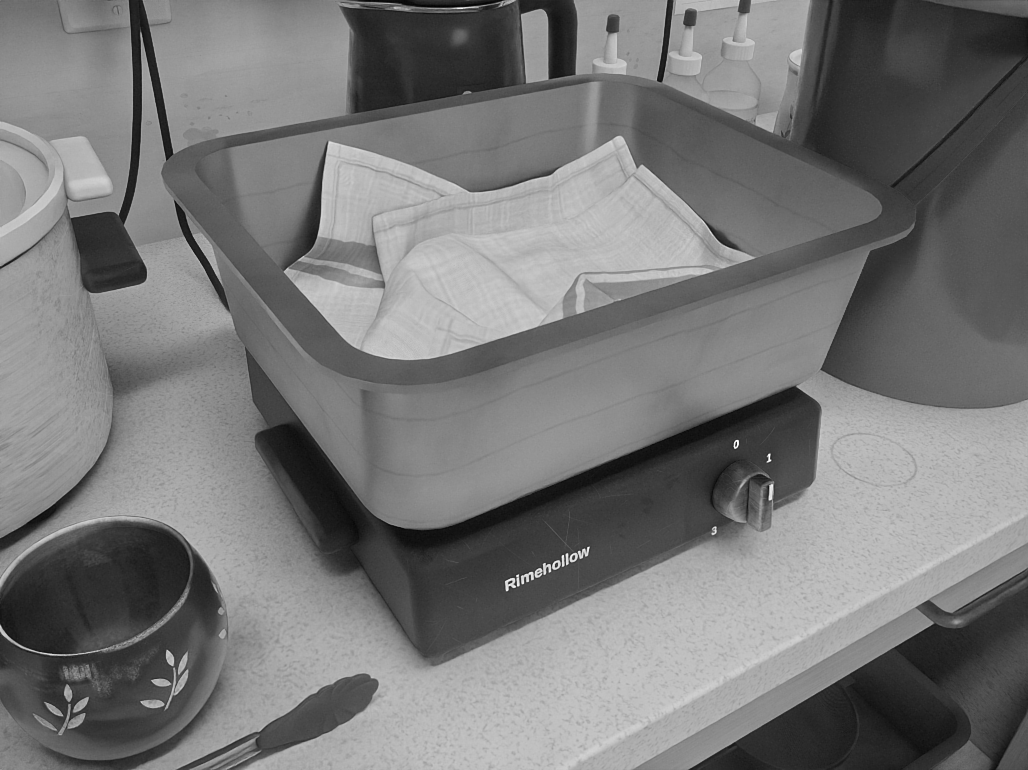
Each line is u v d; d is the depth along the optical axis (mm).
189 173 494
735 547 544
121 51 745
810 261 439
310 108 850
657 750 469
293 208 559
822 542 549
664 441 513
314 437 471
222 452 595
